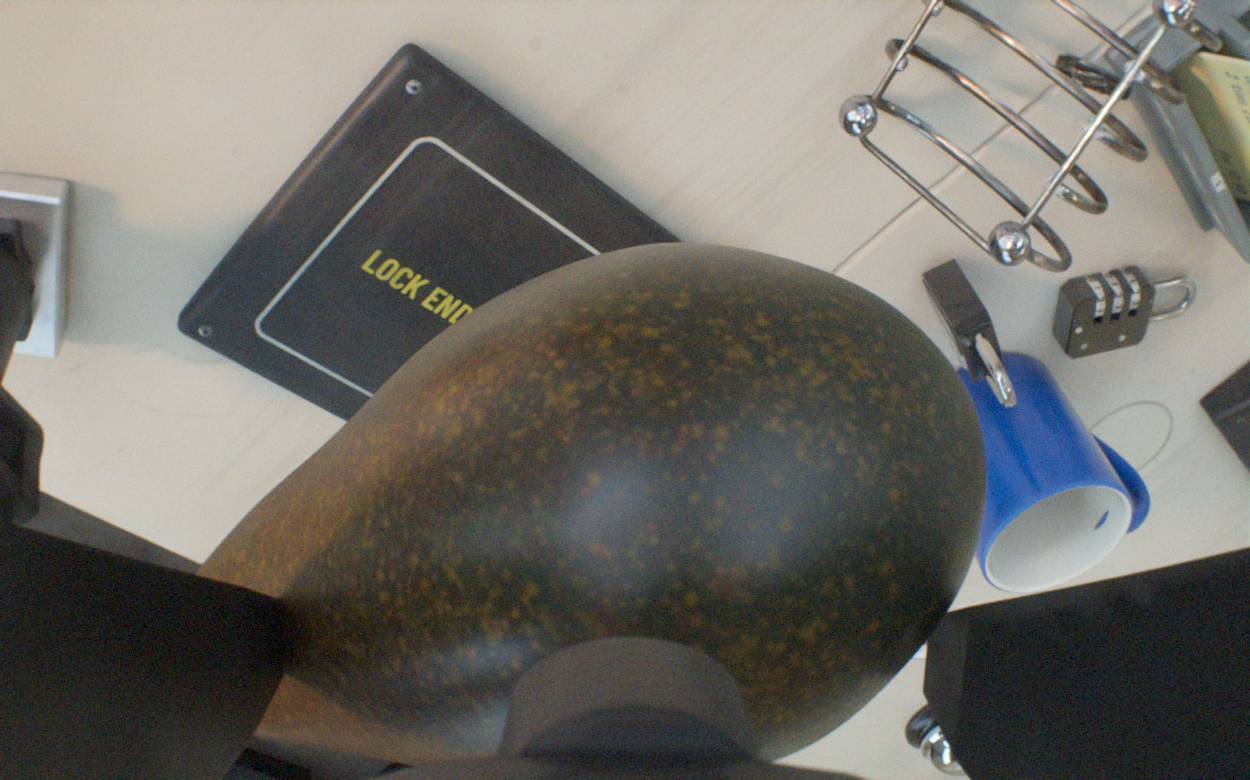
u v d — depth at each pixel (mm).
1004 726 112
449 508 112
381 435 124
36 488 324
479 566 109
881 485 107
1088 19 393
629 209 449
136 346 465
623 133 437
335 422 513
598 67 416
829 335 113
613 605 103
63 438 492
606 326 113
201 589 110
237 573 143
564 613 105
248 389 492
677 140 443
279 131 411
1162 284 523
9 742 77
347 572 123
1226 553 78
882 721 790
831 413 108
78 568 88
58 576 85
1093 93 455
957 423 116
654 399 108
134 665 97
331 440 139
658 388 108
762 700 107
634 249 133
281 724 145
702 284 118
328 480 131
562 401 110
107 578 92
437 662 114
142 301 450
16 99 378
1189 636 82
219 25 377
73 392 475
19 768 78
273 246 428
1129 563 710
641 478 105
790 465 105
